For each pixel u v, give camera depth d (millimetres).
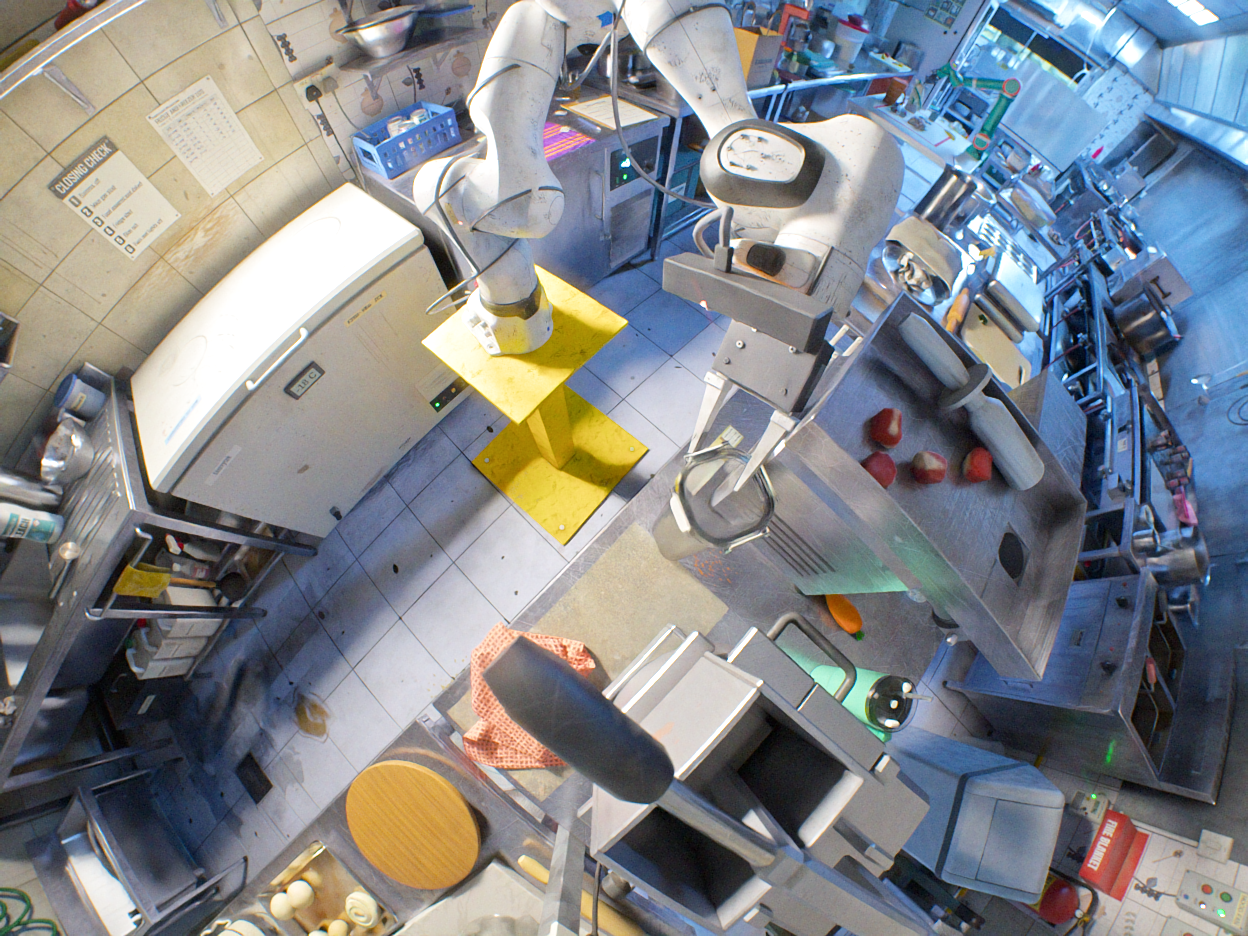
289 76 541
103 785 597
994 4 1159
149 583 625
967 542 299
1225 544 618
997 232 1125
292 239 811
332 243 800
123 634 672
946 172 848
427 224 915
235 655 1217
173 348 696
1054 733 825
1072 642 843
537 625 580
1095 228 2145
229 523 1118
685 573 614
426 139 852
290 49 484
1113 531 949
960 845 614
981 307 860
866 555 372
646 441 1592
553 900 336
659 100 1055
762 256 260
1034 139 1910
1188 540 579
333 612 1323
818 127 217
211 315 729
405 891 426
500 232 463
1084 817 638
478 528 1459
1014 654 233
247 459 831
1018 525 308
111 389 620
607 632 583
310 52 527
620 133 387
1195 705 465
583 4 251
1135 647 586
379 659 1291
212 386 666
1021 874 462
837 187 224
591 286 1643
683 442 1599
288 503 1077
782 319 209
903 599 618
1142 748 492
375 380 1086
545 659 137
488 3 717
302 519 1185
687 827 264
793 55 1230
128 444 614
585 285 1602
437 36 660
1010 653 237
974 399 300
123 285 546
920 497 308
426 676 1290
